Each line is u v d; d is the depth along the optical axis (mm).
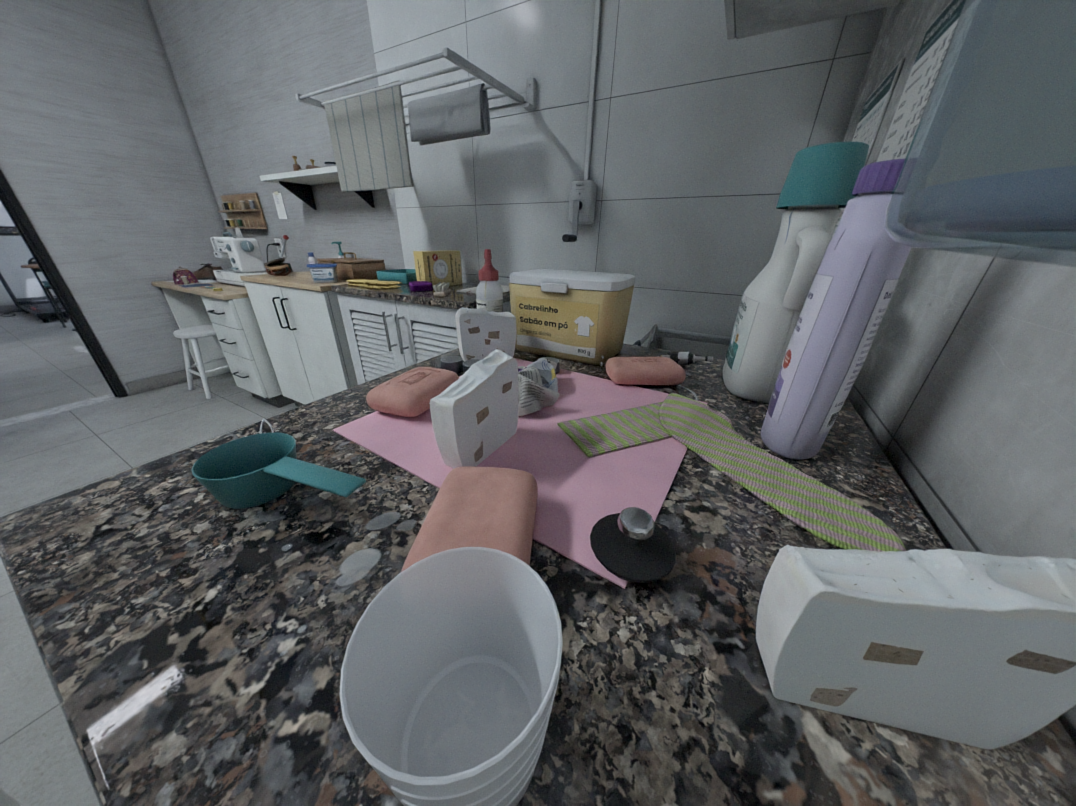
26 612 165
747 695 138
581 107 1192
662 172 1147
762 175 1027
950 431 253
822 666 124
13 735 790
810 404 264
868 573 115
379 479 257
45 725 806
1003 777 118
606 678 143
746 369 383
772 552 202
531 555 198
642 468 271
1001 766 120
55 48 1898
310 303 1691
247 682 140
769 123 978
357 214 1918
